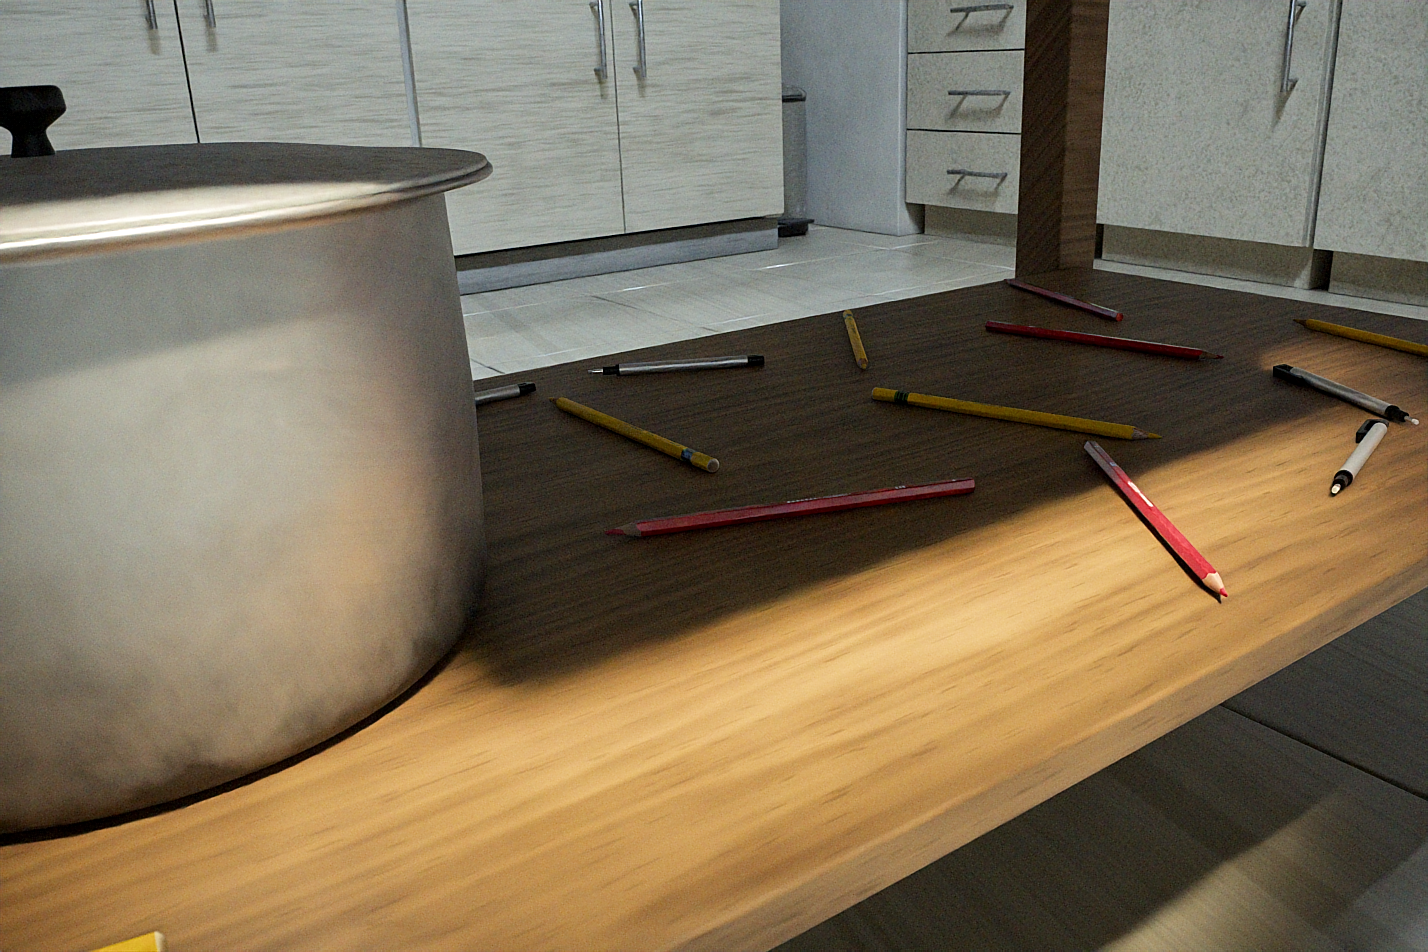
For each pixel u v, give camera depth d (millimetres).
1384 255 1958
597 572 476
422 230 366
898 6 2757
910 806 320
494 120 2294
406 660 372
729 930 282
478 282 2404
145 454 292
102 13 1864
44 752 303
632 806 325
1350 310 887
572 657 409
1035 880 640
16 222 260
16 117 358
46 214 268
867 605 439
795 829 312
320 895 293
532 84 2319
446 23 2189
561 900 289
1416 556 460
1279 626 409
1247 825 677
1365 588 437
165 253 285
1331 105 1974
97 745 308
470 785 337
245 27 1993
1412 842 654
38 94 359
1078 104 1052
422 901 290
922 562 474
